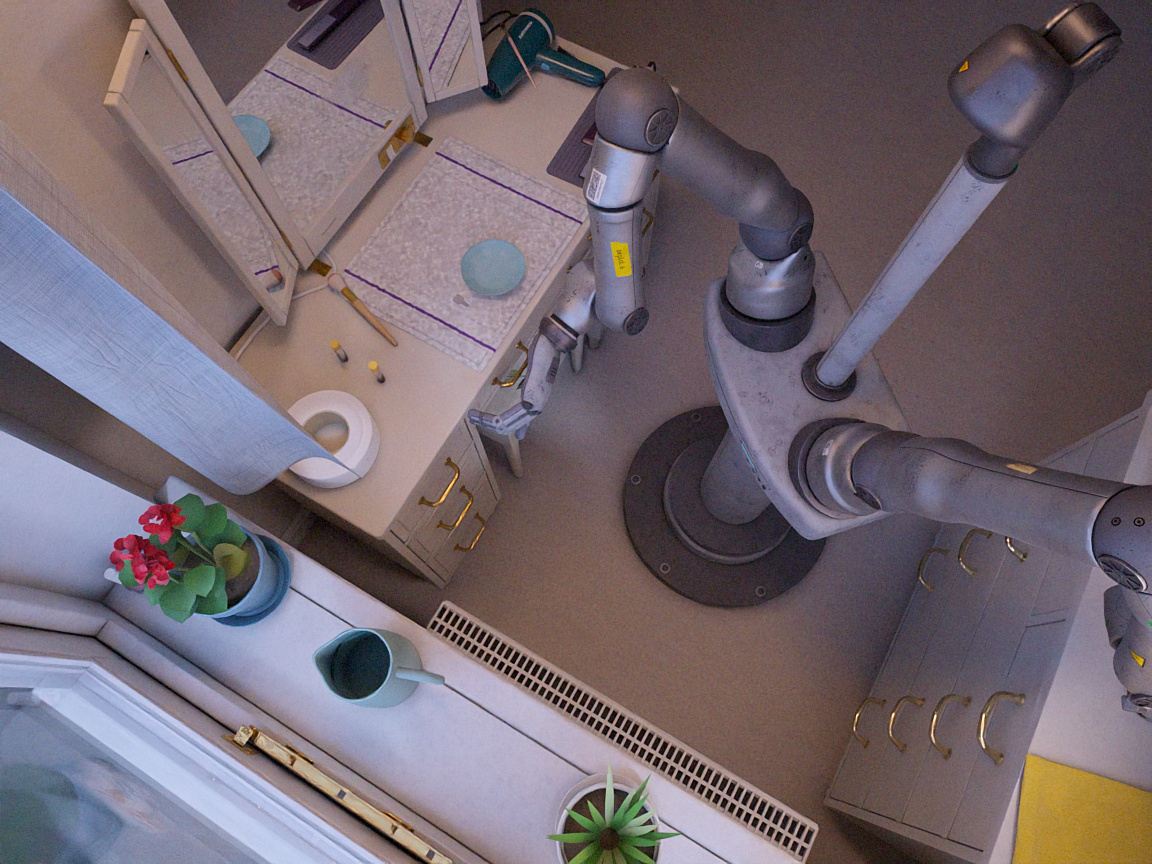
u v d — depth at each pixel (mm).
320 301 1388
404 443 1294
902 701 1472
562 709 1304
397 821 850
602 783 824
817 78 2516
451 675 961
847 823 1774
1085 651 1083
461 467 1499
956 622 1520
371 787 903
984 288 2245
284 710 949
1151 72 2510
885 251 2291
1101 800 1011
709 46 2567
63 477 834
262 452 992
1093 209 2334
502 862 890
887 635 1916
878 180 2378
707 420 2064
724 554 1866
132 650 922
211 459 925
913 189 2365
